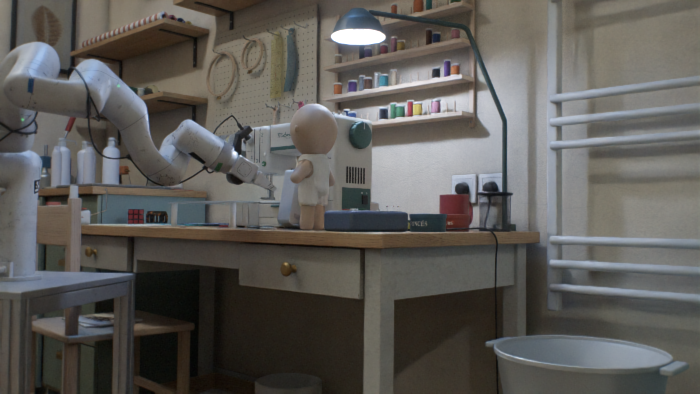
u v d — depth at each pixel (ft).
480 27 6.389
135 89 10.130
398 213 4.846
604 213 5.517
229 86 8.819
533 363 3.926
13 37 10.267
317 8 7.875
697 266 5.023
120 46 10.173
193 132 5.050
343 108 7.595
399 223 4.845
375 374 4.404
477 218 6.345
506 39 6.193
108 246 6.856
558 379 3.851
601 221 5.532
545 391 3.909
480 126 6.354
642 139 5.045
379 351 4.389
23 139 4.999
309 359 7.844
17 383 4.378
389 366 4.453
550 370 3.869
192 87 9.680
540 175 5.917
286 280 4.981
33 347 7.003
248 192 8.721
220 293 9.066
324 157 5.152
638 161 5.343
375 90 6.969
